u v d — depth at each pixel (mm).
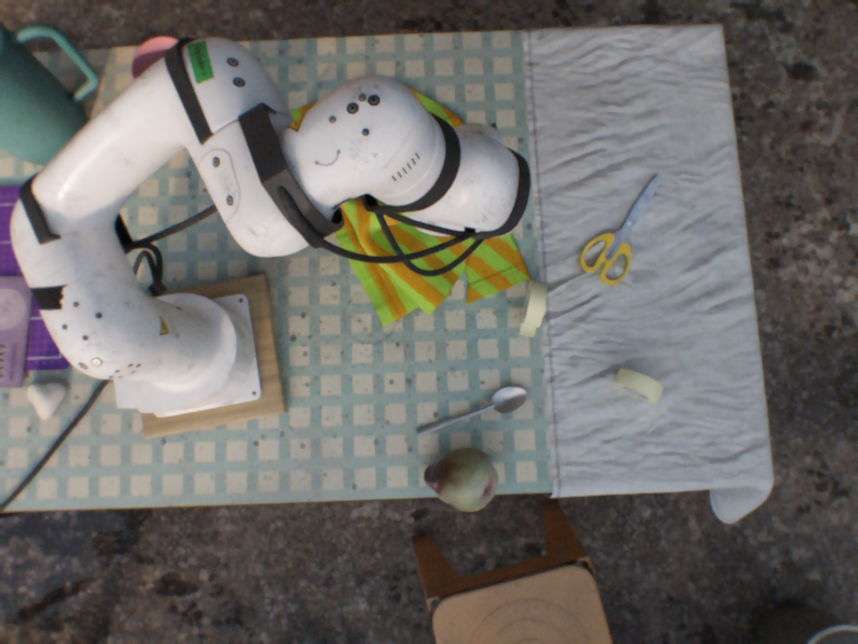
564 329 815
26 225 527
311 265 830
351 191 456
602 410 801
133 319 537
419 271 628
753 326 813
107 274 535
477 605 1043
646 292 822
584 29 872
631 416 800
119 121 488
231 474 792
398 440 797
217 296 807
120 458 795
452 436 798
